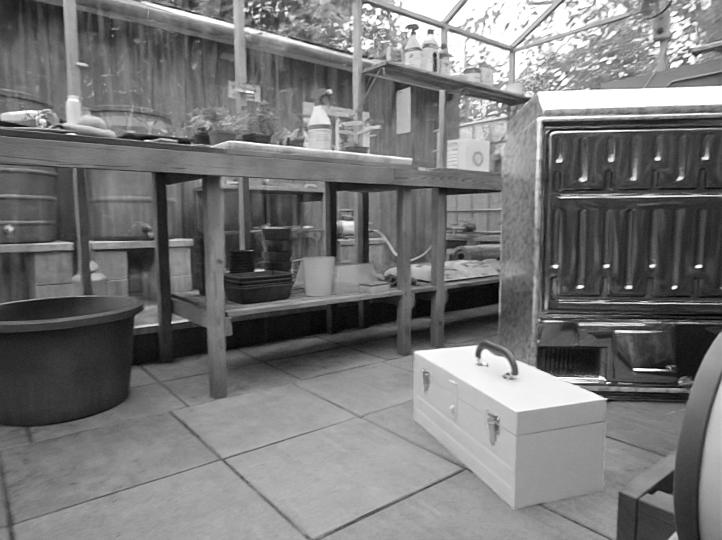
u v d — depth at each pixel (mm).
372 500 1030
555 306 1562
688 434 368
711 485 355
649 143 1491
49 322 1354
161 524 951
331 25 8398
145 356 2050
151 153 1422
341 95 5009
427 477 1121
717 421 360
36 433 1368
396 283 2214
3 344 1360
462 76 2871
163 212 1996
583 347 1580
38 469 1167
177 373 1901
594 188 1518
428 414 1355
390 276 2234
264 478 1120
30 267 3240
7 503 1032
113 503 1022
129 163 1388
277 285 1835
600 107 1488
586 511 986
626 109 1481
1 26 3303
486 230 4377
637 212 1512
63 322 1370
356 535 914
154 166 1430
